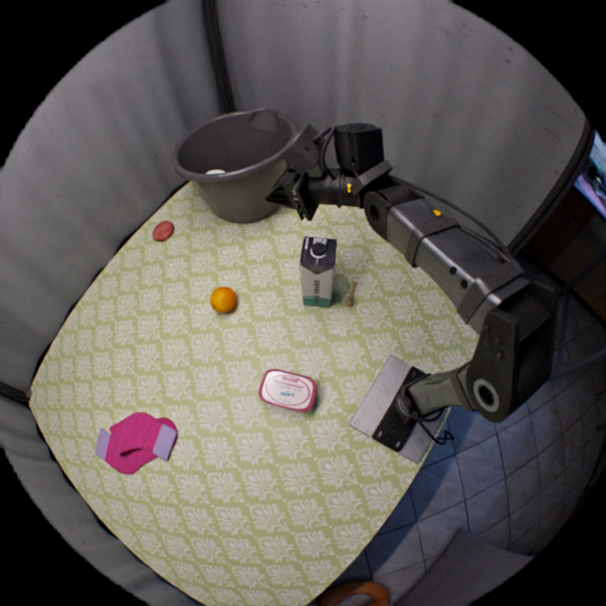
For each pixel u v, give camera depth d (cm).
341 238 77.3
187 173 57.0
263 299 70.0
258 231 79.0
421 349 63.7
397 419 54.5
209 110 78.5
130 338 66.1
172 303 70.1
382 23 35.8
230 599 37.1
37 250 49.1
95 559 23.9
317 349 64.5
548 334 19.5
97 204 63.7
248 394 60.4
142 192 75.9
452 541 99.6
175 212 84.1
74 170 49.7
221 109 82.8
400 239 30.1
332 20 39.7
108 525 43.3
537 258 161.2
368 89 55.6
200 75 64.4
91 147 50.1
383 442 53.6
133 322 68.0
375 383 59.9
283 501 50.4
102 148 53.7
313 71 57.8
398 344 64.4
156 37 39.2
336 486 51.6
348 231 78.3
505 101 36.4
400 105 54.0
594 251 114.4
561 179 37.8
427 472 121.5
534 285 19.9
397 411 53.4
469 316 22.8
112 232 74.7
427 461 124.0
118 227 75.9
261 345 65.1
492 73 32.7
